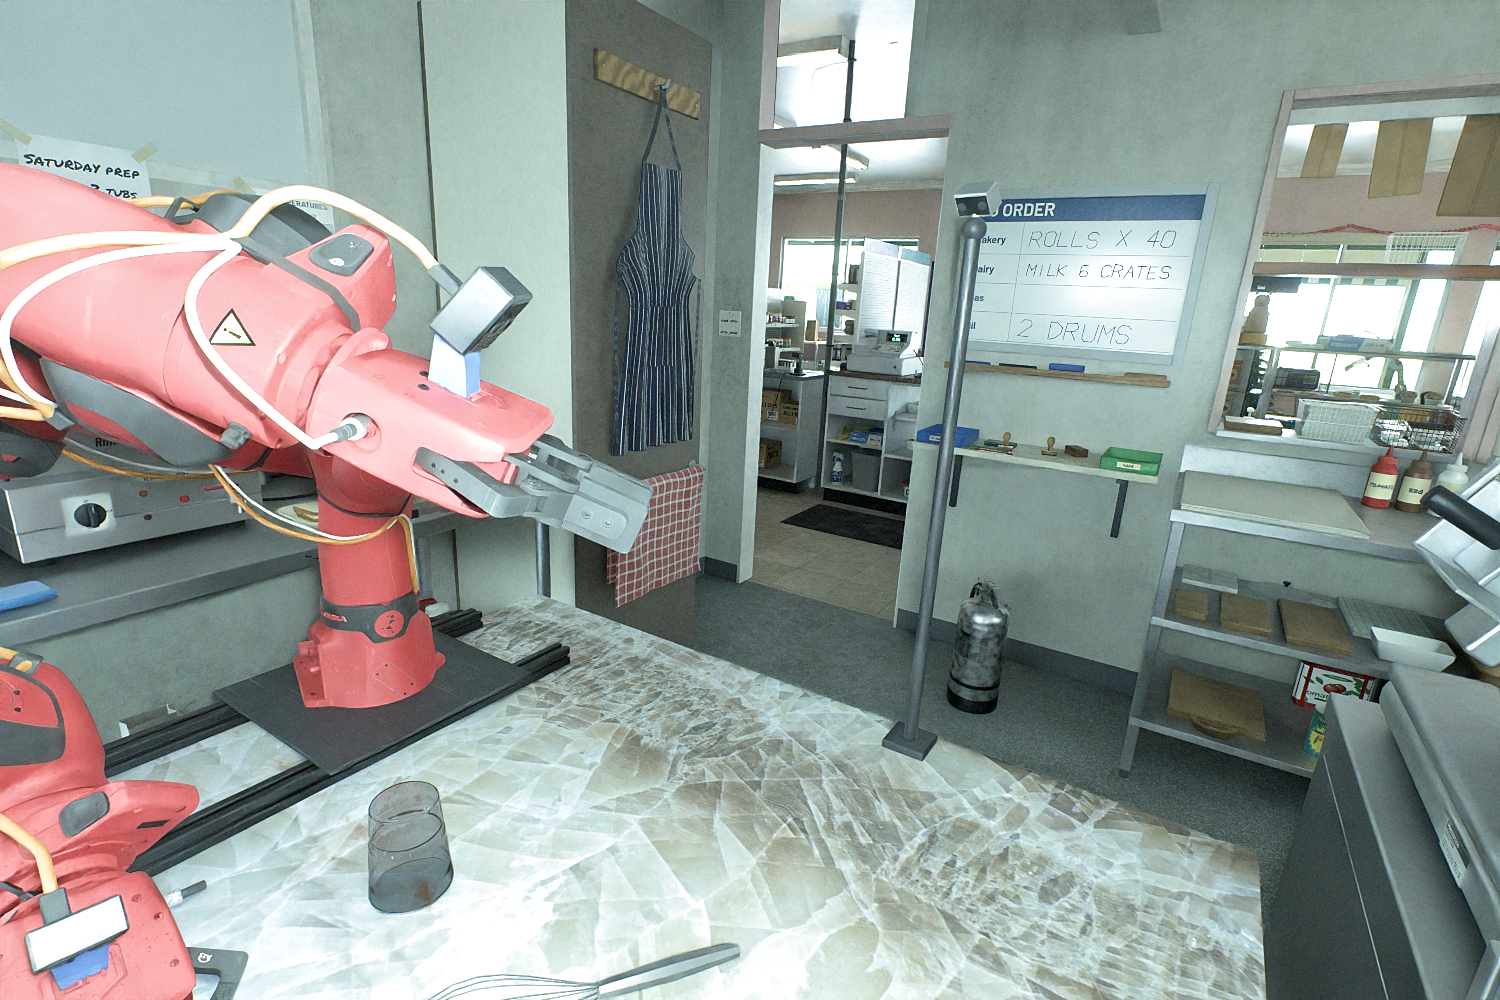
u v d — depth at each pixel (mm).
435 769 900
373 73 1948
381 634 952
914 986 645
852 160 8221
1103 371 2641
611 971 644
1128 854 820
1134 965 678
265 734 951
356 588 929
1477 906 615
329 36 1841
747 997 627
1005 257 2728
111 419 387
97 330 341
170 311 339
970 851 811
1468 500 872
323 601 945
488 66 1919
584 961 652
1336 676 2278
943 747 1003
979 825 853
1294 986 934
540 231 1943
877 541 4492
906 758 973
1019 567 2950
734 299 3394
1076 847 826
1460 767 729
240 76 1744
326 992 611
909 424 5384
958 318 844
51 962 409
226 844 764
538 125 1871
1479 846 633
